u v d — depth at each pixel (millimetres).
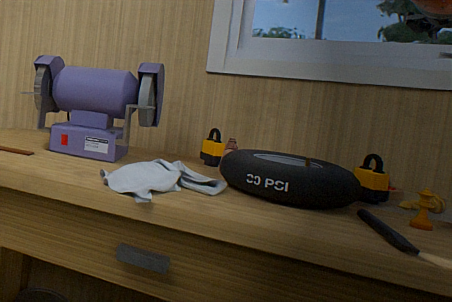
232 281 706
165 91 1260
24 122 1489
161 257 746
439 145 975
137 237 780
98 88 1041
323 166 823
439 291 553
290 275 667
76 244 837
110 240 804
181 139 1242
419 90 990
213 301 721
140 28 1291
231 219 670
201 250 728
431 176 983
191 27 1222
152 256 747
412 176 999
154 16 1271
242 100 1164
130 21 1305
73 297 1416
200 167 1065
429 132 983
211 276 722
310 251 619
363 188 846
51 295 1279
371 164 1035
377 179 827
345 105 1056
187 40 1228
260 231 649
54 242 860
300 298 661
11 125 1514
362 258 591
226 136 1185
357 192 751
